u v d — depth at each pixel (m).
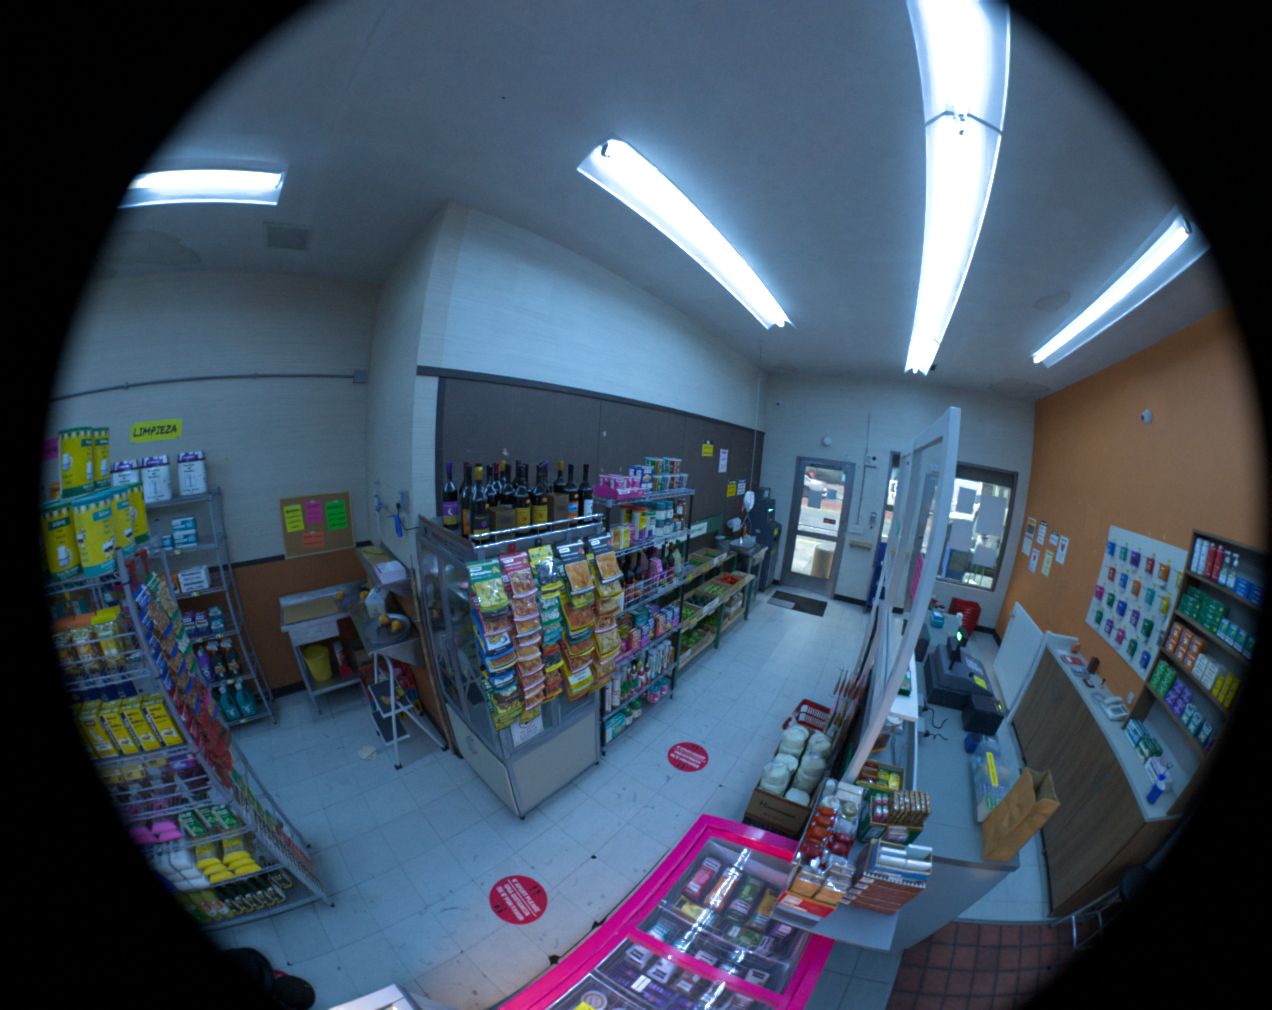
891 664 1.195
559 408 2.243
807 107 0.666
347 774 1.399
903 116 0.543
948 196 0.812
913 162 0.750
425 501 1.612
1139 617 0.848
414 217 1.323
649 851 1.432
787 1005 0.283
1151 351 0.679
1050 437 2.609
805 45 0.391
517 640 1.350
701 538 4.259
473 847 1.259
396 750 1.623
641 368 2.842
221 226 0.553
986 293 1.447
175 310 0.664
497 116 0.750
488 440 1.866
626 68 0.585
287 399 1.695
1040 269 0.932
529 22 0.337
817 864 0.637
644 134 0.940
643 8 0.328
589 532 1.702
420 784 1.569
